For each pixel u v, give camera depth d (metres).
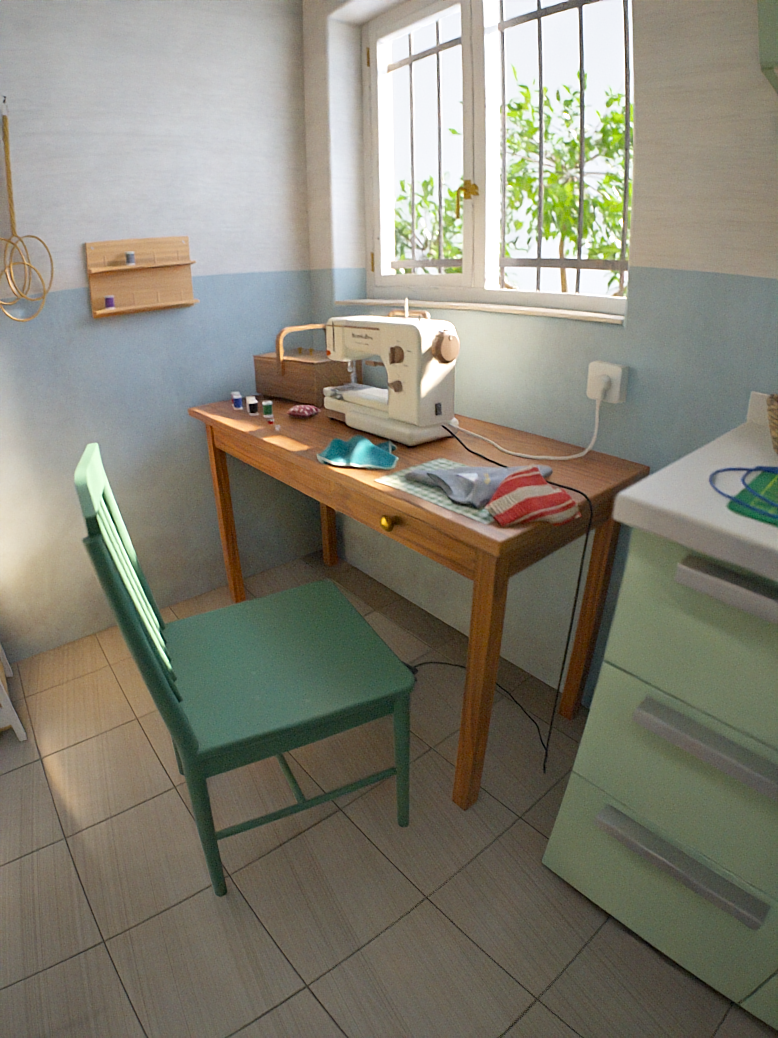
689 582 0.551
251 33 1.447
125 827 1.114
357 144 1.702
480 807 1.183
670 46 0.779
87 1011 0.714
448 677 1.622
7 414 1.429
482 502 0.923
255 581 2.165
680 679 0.621
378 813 1.180
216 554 2.069
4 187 1.203
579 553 1.360
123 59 1.254
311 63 1.571
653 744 0.675
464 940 0.885
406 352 1.187
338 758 1.339
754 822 0.564
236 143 1.580
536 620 1.542
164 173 1.477
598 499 0.993
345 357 1.392
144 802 1.187
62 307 1.435
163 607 1.986
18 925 0.847
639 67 0.844
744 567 0.494
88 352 1.532
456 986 0.799
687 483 0.621
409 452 1.225
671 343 1.016
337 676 0.977
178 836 1.105
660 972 0.769
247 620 1.142
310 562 2.303
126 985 0.774
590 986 0.770
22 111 1.148
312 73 1.584
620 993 0.747
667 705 0.644
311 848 1.092
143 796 1.202
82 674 1.618
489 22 1.203
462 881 1.007
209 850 0.902
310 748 1.371
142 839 1.088
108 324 1.543
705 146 0.817
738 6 0.650
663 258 0.968
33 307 1.379
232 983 0.802
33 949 0.806
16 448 1.477
